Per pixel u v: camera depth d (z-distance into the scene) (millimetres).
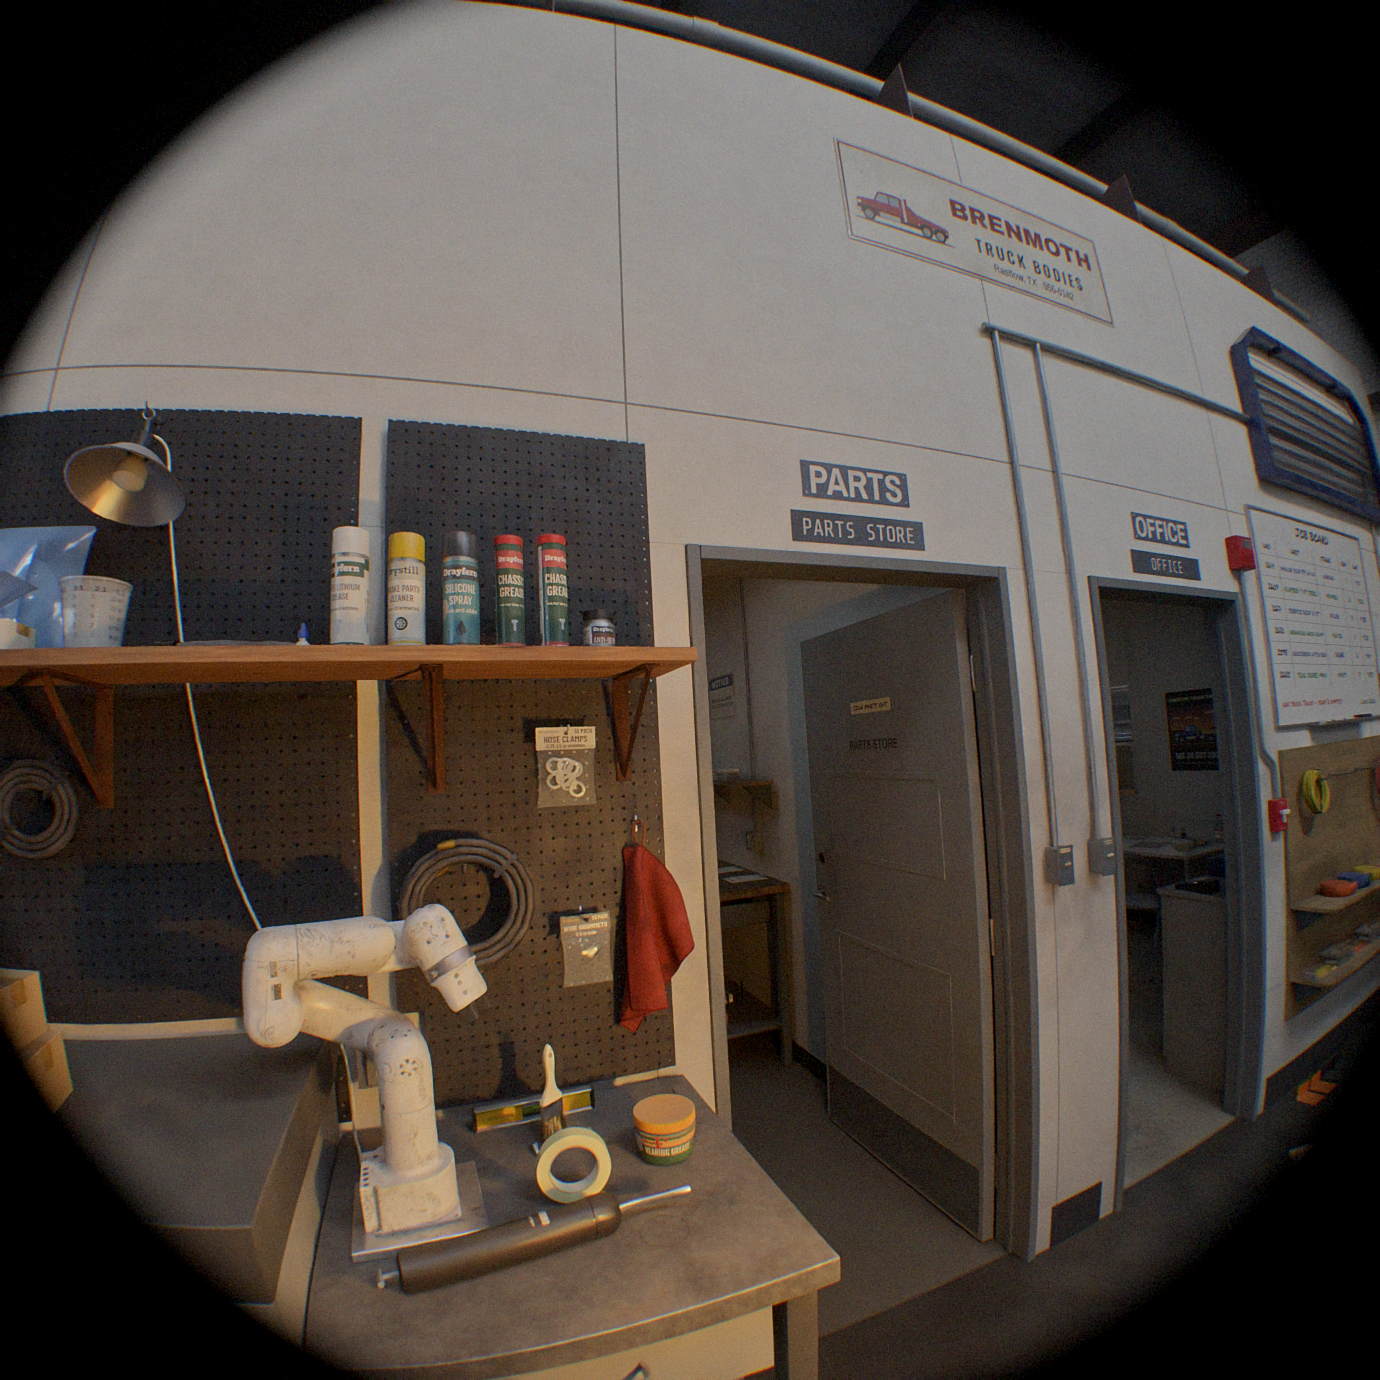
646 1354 743
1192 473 2342
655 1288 774
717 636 4120
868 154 1921
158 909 1094
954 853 2005
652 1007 1281
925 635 2113
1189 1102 2422
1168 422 2323
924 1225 1958
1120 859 1962
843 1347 1485
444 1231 866
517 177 1502
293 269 1300
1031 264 2134
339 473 1304
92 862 1061
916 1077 2158
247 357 1255
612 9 1827
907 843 2214
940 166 2039
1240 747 2335
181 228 1216
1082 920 1896
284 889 1176
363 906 1244
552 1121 1157
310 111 1331
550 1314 726
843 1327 1565
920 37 3219
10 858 1003
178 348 1206
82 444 1108
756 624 3605
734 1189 985
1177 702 4777
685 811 1493
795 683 3218
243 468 1217
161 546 1153
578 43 1604
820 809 2728
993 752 1909
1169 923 2752
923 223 1965
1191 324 2495
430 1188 890
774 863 3463
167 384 1195
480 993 973
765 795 3459
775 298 1727
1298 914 2317
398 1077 908
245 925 1145
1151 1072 2729
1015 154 2466
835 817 2624
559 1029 1326
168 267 1204
